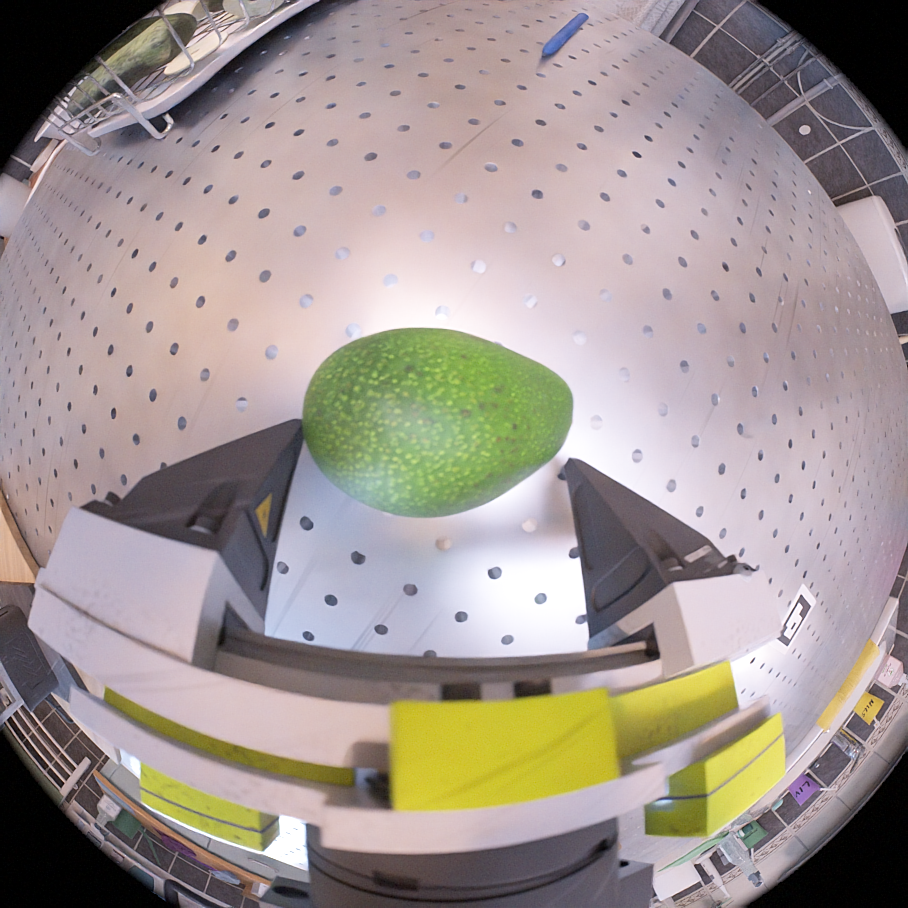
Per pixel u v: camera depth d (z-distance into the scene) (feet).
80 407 0.407
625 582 0.280
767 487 0.522
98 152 0.316
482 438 0.286
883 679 0.733
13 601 0.319
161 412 0.430
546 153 0.442
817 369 0.519
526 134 0.436
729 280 0.483
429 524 0.475
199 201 0.400
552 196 0.450
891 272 0.935
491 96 0.423
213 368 0.434
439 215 0.441
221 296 0.425
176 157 0.377
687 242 0.471
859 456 0.566
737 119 0.454
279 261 0.429
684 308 0.480
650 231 0.465
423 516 0.326
